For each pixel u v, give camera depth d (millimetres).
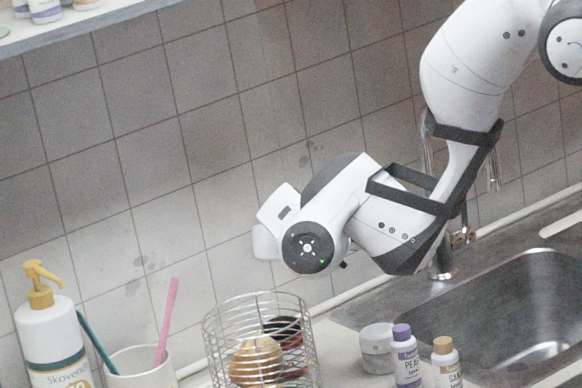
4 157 2111
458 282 2537
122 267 2271
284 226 1992
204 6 2246
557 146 2767
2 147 2106
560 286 2616
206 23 2255
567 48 1736
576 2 1738
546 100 2721
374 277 2577
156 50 2215
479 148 1910
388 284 2577
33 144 2133
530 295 2633
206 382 2354
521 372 2230
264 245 2166
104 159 2208
